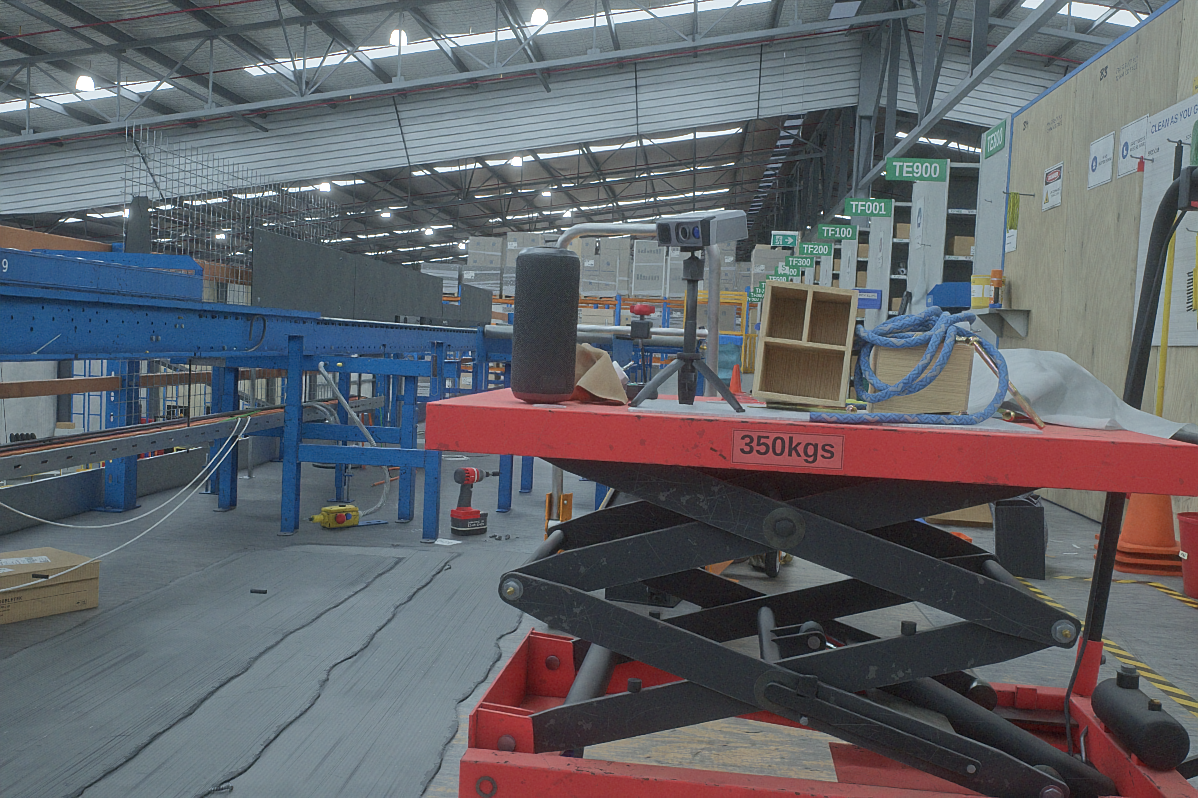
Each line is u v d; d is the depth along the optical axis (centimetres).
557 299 131.4
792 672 130.4
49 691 204.0
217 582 296.3
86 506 397.5
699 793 126.6
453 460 615.5
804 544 129.3
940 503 128.9
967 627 129.1
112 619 255.5
